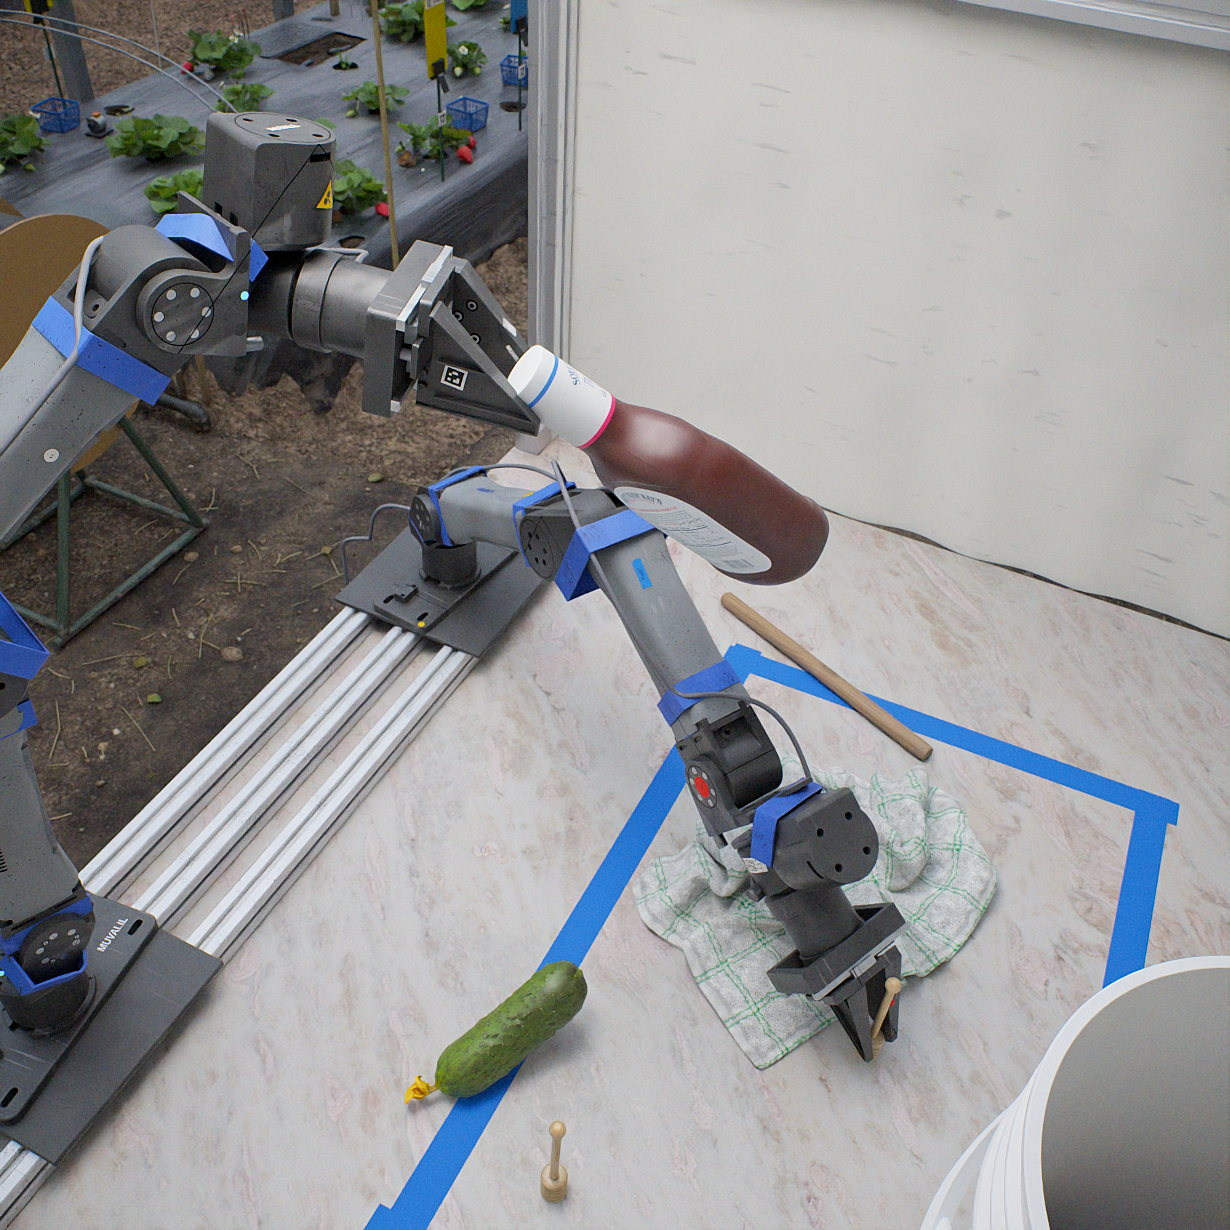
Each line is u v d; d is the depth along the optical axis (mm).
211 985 1016
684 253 1416
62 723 2287
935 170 1231
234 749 1168
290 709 1235
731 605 1382
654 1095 965
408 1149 924
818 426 1481
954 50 1155
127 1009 958
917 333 1350
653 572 970
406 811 1161
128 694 2349
